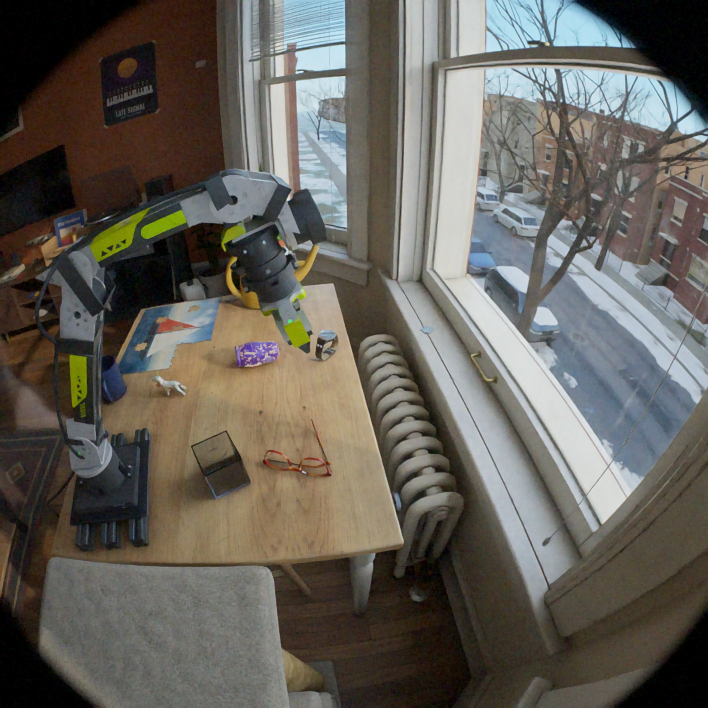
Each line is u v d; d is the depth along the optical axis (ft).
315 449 2.433
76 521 1.738
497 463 2.653
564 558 1.997
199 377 2.976
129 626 0.769
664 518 0.988
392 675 2.985
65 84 5.020
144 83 5.833
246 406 2.728
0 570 2.877
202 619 0.836
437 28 2.763
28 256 7.584
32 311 7.852
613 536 1.353
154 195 6.990
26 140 5.513
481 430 2.910
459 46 2.796
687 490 0.888
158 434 2.489
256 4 3.774
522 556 2.056
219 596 0.902
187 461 2.321
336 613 3.586
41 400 6.053
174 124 6.764
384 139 4.117
